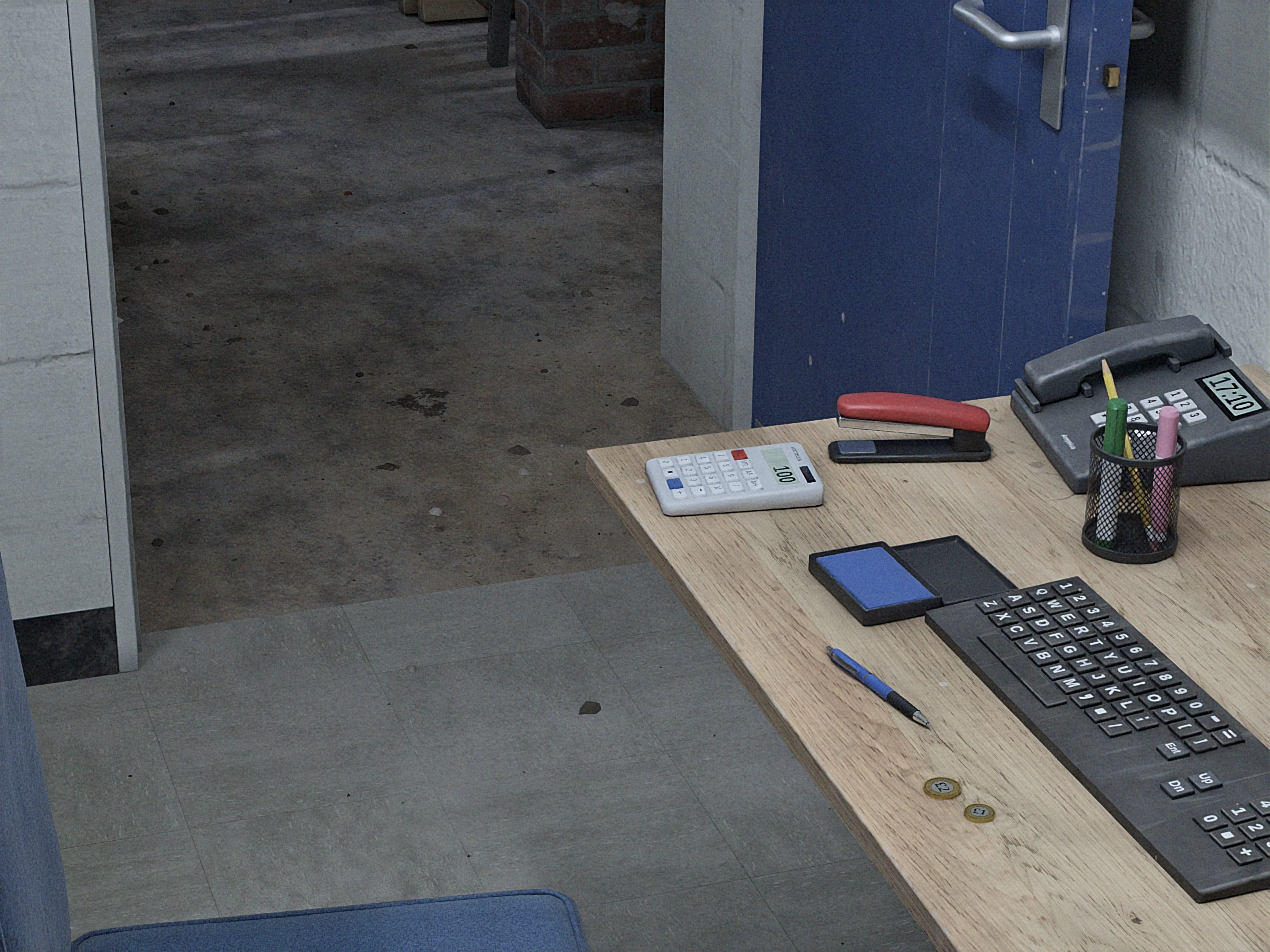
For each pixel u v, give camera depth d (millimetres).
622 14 5728
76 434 3581
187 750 3565
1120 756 2131
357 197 5400
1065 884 1997
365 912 2437
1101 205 2865
